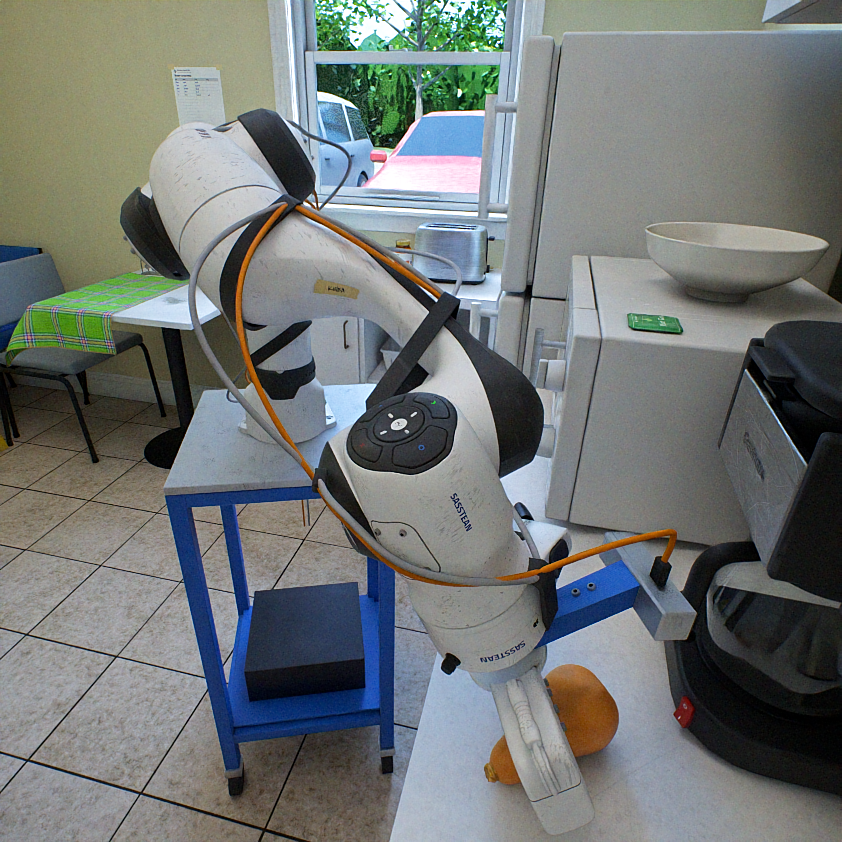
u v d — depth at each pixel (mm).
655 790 456
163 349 2923
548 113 992
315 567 1980
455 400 416
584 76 945
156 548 2048
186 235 469
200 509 2258
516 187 1046
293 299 476
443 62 2102
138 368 3016
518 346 1188
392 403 349
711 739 473
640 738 495
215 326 2787
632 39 908
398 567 336
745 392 480
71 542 2065
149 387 3038
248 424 1065
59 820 1251
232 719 1224
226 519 1372
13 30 2367
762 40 872
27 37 2367
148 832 1235
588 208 1034
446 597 348
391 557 332
